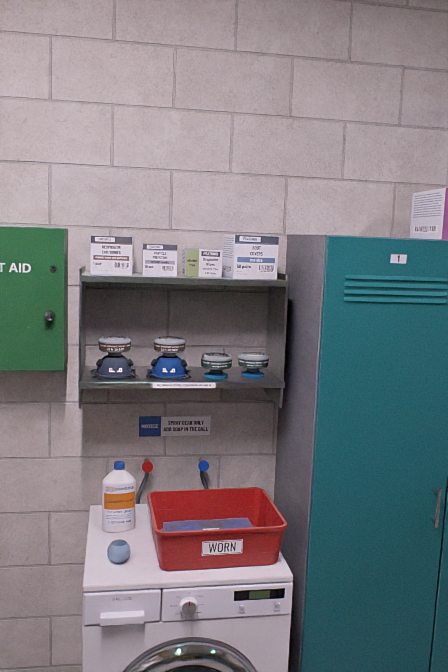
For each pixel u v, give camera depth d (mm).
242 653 1897
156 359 2167
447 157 2385
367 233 2376
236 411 2393
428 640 2143
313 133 2291
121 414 2324
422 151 2366
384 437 2009
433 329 1983
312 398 2000
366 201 2358
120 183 2208
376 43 2281
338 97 2287
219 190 2266
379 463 2019
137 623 1797
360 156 2330
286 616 1903
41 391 2266
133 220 2233
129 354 2298
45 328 2088
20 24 2084
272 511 2049
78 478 2332
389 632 2114
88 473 2336
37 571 2358
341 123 2302
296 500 2157
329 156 2312
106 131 2176
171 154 2221
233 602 1864
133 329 2287
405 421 2013
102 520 2117
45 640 2401
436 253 1949
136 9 2135
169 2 2149
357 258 1911
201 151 2236
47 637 2401
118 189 2209
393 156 2350
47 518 2335
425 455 2041
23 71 2106
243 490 2188
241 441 2413
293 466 2199
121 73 2157
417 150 2362
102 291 2250
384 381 1982
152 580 1826
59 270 2069
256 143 2263
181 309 2305
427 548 2091
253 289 2337
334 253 1897
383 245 1918
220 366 2126
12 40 2087
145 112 2187
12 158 2139
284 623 1905
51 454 2304
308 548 2027
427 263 1949
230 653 1862
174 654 1817
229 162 2257
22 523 2323
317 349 1958
